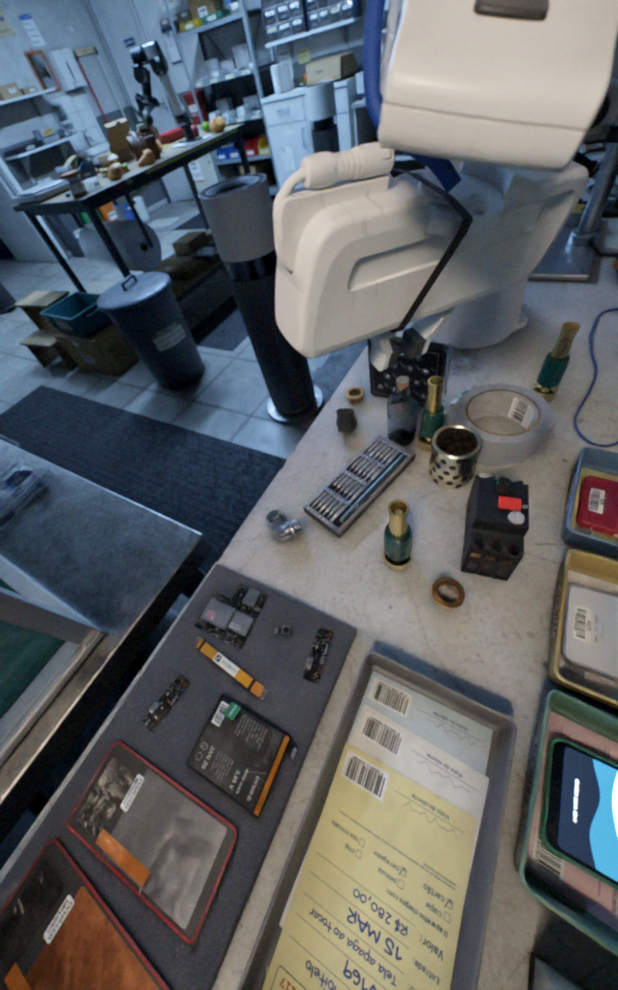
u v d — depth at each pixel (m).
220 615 0.379
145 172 2.141
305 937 0.236
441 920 0.230
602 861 0.227
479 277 0.230
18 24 3.638
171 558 0.443
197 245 3.072
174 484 1.707
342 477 0.460
